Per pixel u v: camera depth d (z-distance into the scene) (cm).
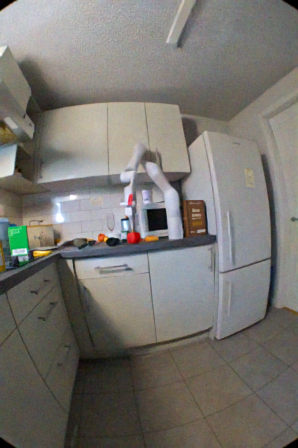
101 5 36.2
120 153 126.6
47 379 41.1
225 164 109.4
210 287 113.7
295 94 79.6
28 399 24.5
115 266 96.9
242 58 77.0
